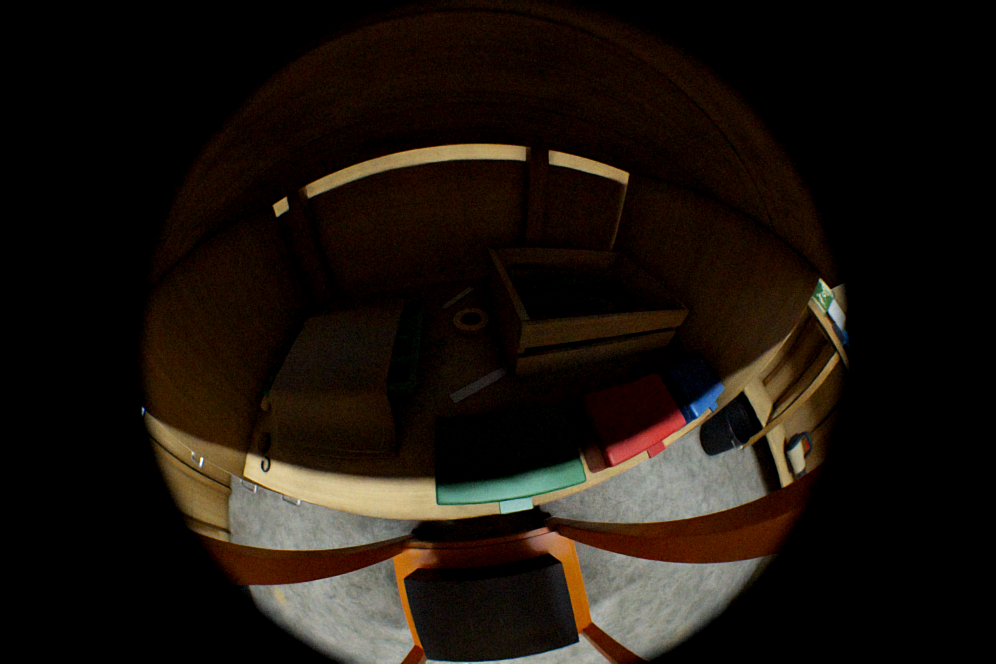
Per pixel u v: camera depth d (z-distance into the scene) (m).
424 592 0.166
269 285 0.272
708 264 0.223
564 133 0.165
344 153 0.151
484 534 0.470
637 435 0.175
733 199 0.091
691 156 0.073
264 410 0.209
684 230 0.255
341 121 0.063
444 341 0.355
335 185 0.290
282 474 0.154
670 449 0.611
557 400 0.278
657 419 0.185
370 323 0.319
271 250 0.259
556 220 0.477
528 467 0.163
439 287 0.495
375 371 0.247
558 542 0.311
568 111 0.093
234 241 0.135
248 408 0.187
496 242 0.504
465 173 0.360
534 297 0.372
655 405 0.198
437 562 0.274
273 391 0.200
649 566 0.266
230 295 0.155
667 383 0.237
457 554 0.295
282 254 0.303
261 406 0.204
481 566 0.274
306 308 0.429
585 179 0.390
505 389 0.293
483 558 0.290
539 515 0.514
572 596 0.187
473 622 0.117
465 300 0.452
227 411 0.129
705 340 0.262
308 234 0.322
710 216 0.179
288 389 0.208
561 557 0.280
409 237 0.448
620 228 0.452
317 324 0.321
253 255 0.203
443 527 0.480
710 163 0.059
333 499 0.157
